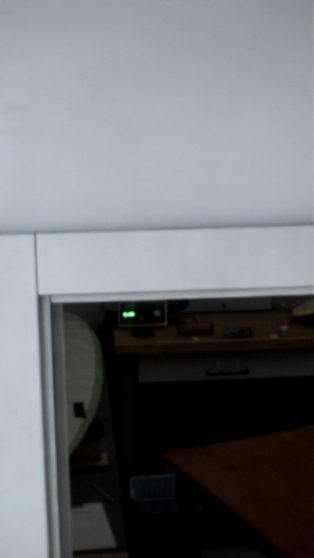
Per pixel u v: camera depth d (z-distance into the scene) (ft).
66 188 4.795
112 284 4.843
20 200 4.794
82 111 4.733
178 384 19.249
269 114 4.781
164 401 19.296
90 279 4.833
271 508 13.694
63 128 4.743
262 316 18.256
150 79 4.723
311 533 13.126
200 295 4.916
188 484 14.878
